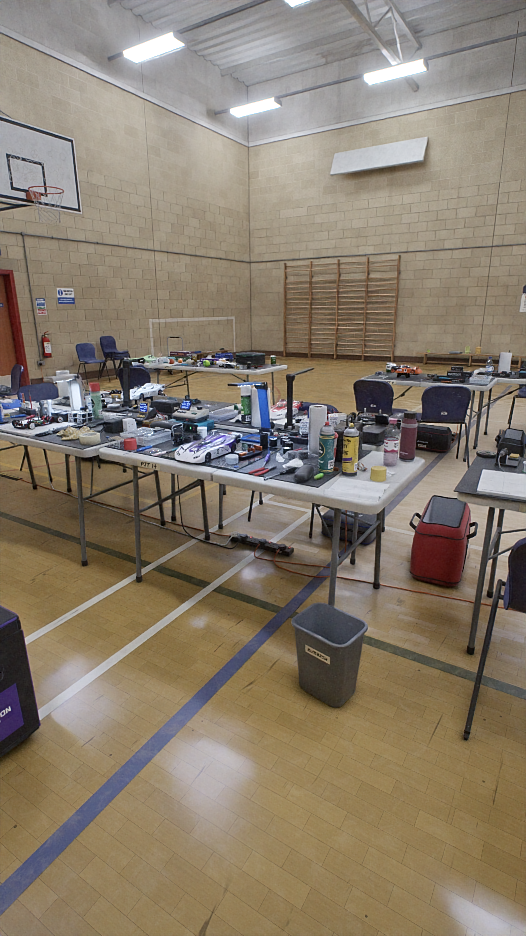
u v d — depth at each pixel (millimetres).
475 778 1583
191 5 10313
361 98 12513
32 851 1382
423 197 12365
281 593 2627
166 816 1475
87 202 10254
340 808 1493
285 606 2510
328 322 14421
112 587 2698
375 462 2328
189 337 13551
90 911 1242
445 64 11401
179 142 12143
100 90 10105
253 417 3029
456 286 12500
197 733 1763
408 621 2381
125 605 2534
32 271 9483
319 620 2016
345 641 1955
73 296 10316
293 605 2518
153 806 1505
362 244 13445
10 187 6932
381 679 2011
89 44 9743
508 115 11038
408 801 1512
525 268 11627
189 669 2078
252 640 2255
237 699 1916
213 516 3613
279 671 2061
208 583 2728
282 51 12047
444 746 1700
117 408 3585
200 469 2253
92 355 10453
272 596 2600
